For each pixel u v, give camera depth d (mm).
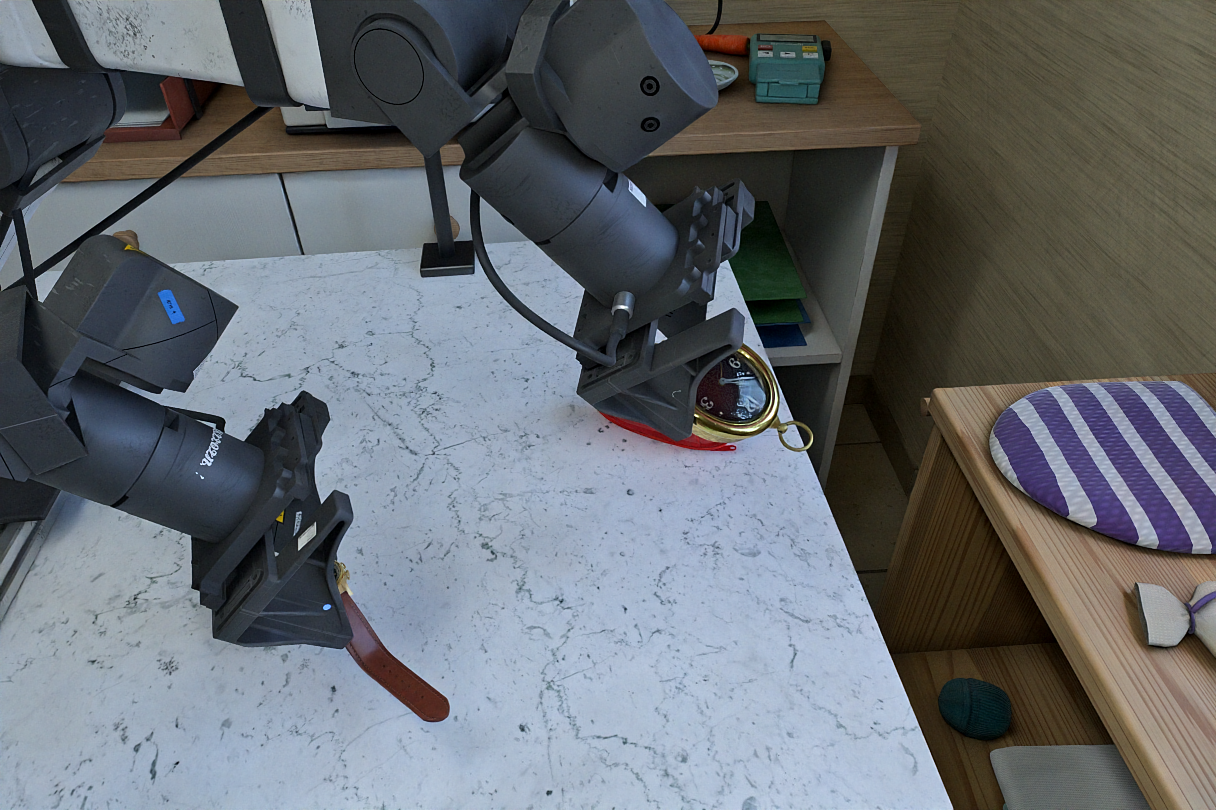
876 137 1034
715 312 879
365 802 492
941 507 787
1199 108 884
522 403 770
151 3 380
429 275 938
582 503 673
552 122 366
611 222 410
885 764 505
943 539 818
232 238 1073
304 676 557
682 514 662
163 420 422
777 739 518
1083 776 687
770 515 660
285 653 571
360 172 1029
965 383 1445
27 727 532
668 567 622
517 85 357
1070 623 536
